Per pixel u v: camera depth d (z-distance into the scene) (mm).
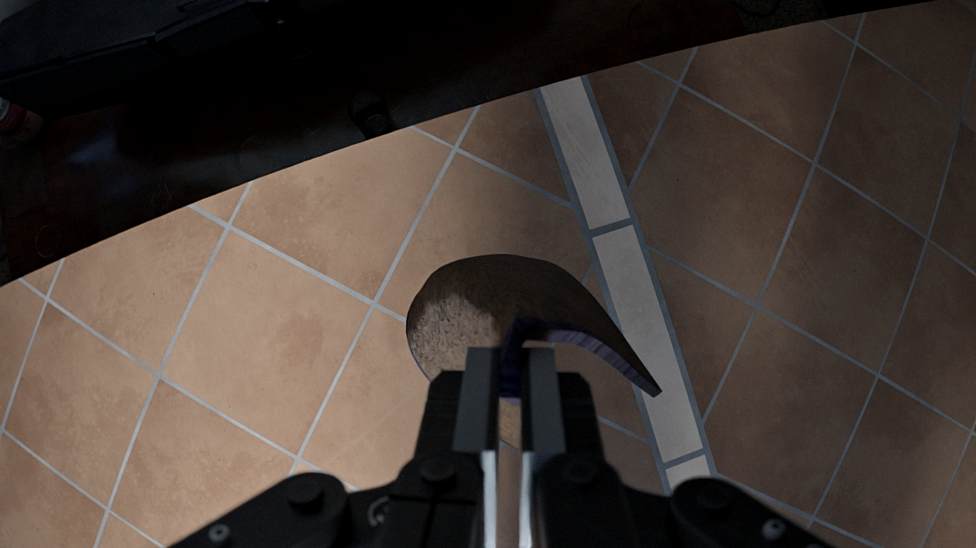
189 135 983
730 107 492
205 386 465
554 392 106
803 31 499
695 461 475
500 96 1004
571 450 97
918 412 484
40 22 693
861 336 485
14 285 463
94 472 457
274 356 469
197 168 981
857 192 492
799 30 498
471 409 101
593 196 483
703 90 492
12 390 457
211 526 72
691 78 492
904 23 504
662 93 490
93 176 973
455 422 105
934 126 499
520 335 118
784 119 493
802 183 490
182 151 981
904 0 1095
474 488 82
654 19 1021
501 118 484
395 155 480
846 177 492
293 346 470
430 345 240
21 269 959
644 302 480
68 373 461
